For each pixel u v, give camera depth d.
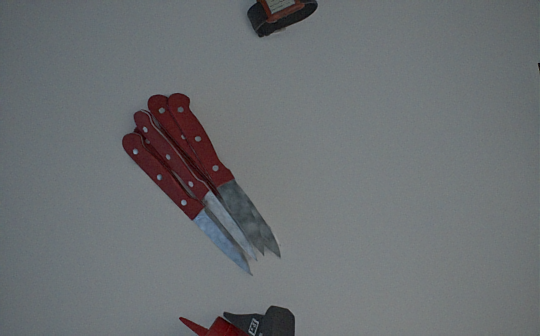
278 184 1.507
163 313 1.471
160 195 1.503
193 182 1.475
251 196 1.504
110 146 1.516
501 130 1.525
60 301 1.473
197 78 1.536
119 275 1.481
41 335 1.464
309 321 1.471
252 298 1.476
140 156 1.499
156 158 1.494
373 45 1.547
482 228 1.497
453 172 1.512
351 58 1.543
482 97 1.534
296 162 1.513
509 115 1.529
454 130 1.524
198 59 1.541
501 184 1.510
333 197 1.504
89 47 1.544
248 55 1.543
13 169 1.508
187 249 1.489
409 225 1.497
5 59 1.539
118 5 1.556
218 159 1.465
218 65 1.540
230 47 1.545
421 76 1.539
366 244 1.492
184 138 1.483
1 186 1.504
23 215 1.496
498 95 1.535
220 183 1.453
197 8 1.556
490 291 1.480
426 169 1.513
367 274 1.484
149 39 1.547
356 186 1.507
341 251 1.490
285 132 1.522
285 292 1.478
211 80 1.535
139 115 1.485
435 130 1.524
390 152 1.517
